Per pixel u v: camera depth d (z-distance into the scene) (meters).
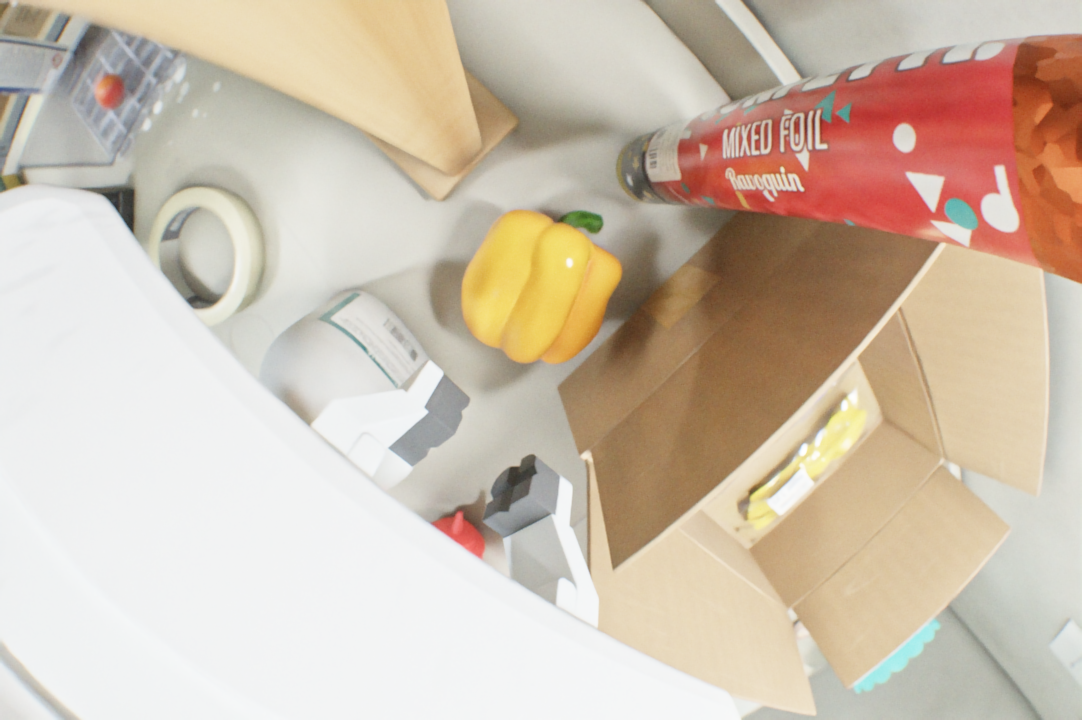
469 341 0.319
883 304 0.127
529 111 0.267
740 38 0.208
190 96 0.216
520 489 0.107
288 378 0.174
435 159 0.164
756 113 0.122
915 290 0.216
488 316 0.239
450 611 0.056
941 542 0.277
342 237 0.279
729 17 0.198
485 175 0.279
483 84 0.256
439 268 0.297
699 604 0.233
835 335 0.141
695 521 0.340
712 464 0.148
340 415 0.071
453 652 0.052
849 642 0.287
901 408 0.345
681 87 0.272
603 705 0.064
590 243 0.234
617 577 0.193
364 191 0.270
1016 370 0.174
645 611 0.190
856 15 0.140
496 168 0.278
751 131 0.124
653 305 0.310
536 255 0.223
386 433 0.087
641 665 0.079
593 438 0.250
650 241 0.310
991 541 0.238
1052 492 0.210
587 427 0.264
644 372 0.258
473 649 0.054
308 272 0.283
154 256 0.234
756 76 0.230
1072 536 0.189
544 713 0.055
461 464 0.354
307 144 0.251
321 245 0.278
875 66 0.072
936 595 0.253
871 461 0.387
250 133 0.239
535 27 0.245
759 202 0.144
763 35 0.201
